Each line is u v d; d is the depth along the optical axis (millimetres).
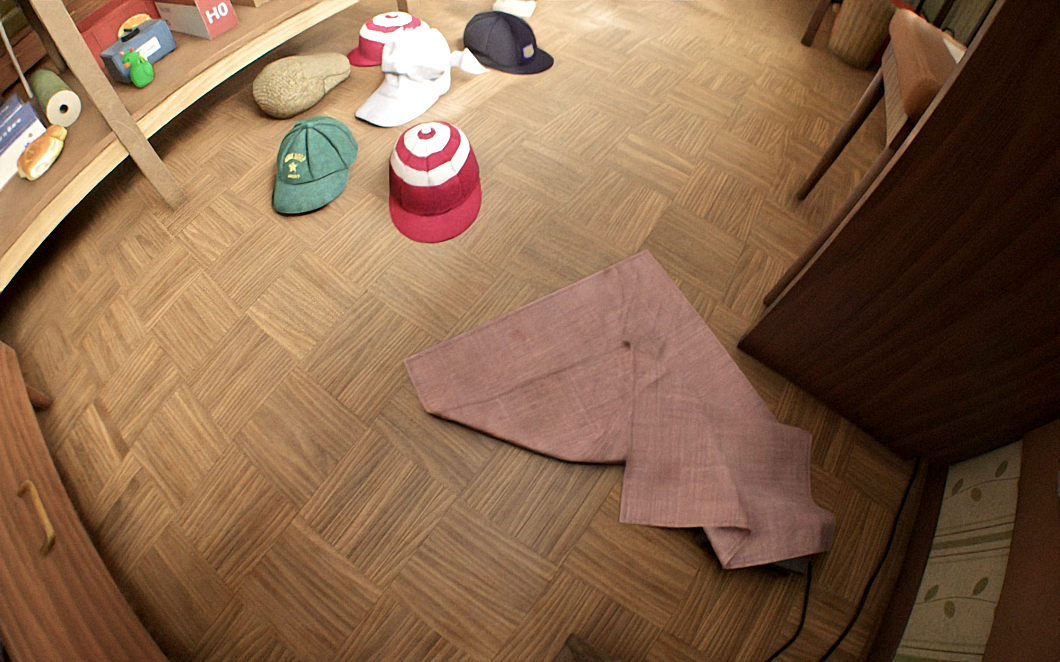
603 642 465
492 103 925
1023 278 267
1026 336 294
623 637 467
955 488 465
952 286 337
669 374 606
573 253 730
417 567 504
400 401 607
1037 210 221
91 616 272
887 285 399
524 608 485
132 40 589
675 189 811
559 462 573
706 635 464
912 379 455
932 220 312
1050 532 245
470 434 588
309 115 917
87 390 583
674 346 654
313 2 769
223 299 678
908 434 522
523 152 845
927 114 257
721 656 450
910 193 313
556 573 506
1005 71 178
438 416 598
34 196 492
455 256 722
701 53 1098
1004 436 385
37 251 742
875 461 567
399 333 655
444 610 481
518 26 945
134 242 743
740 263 733
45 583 245
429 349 643
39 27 613
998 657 221
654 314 679
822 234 520
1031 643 192
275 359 629
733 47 1141
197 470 541
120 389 590
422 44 840
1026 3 131
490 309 678
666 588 496
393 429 588
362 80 983
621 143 869
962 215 285
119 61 587
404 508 539
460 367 631
